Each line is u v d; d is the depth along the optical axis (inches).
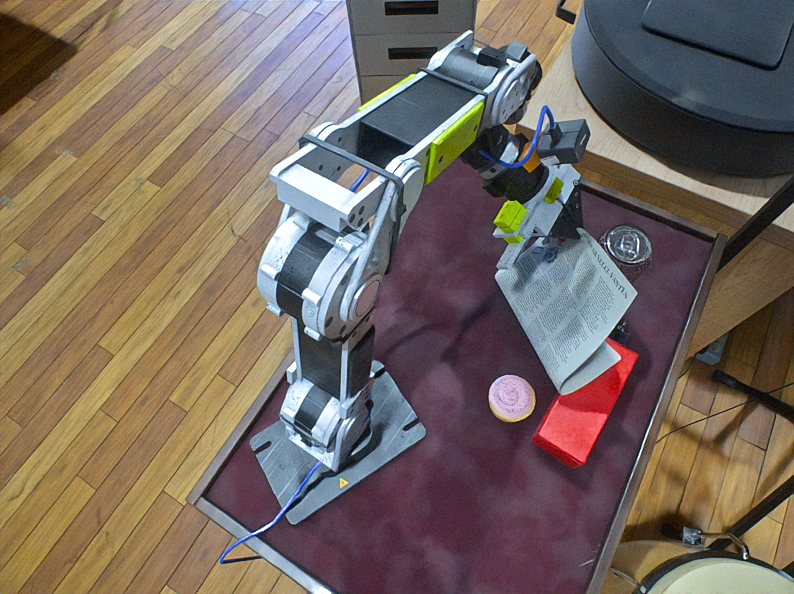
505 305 30.39
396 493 25.93
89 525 54.92
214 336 64.46
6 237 73.15
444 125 15.30
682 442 55.93
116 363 63.42
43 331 65.94
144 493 56.20
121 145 80.23
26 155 80.33
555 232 23.55
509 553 24.44
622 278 21.89
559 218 23.50
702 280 29.94
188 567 52.64
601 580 23.26
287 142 78.74
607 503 25.23
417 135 14.88
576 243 26.26
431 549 24.69
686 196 35.06
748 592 24.80
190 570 52.50
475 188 34.41
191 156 78.46
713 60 33.00
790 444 55.22
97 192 76.11
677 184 34.75
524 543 24.61
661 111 32.92
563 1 40.67
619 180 37.17
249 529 25.35
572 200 23.84
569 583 23.74
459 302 30.63
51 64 90.15
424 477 26.22
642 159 35.85
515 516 25.17
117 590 51.93
